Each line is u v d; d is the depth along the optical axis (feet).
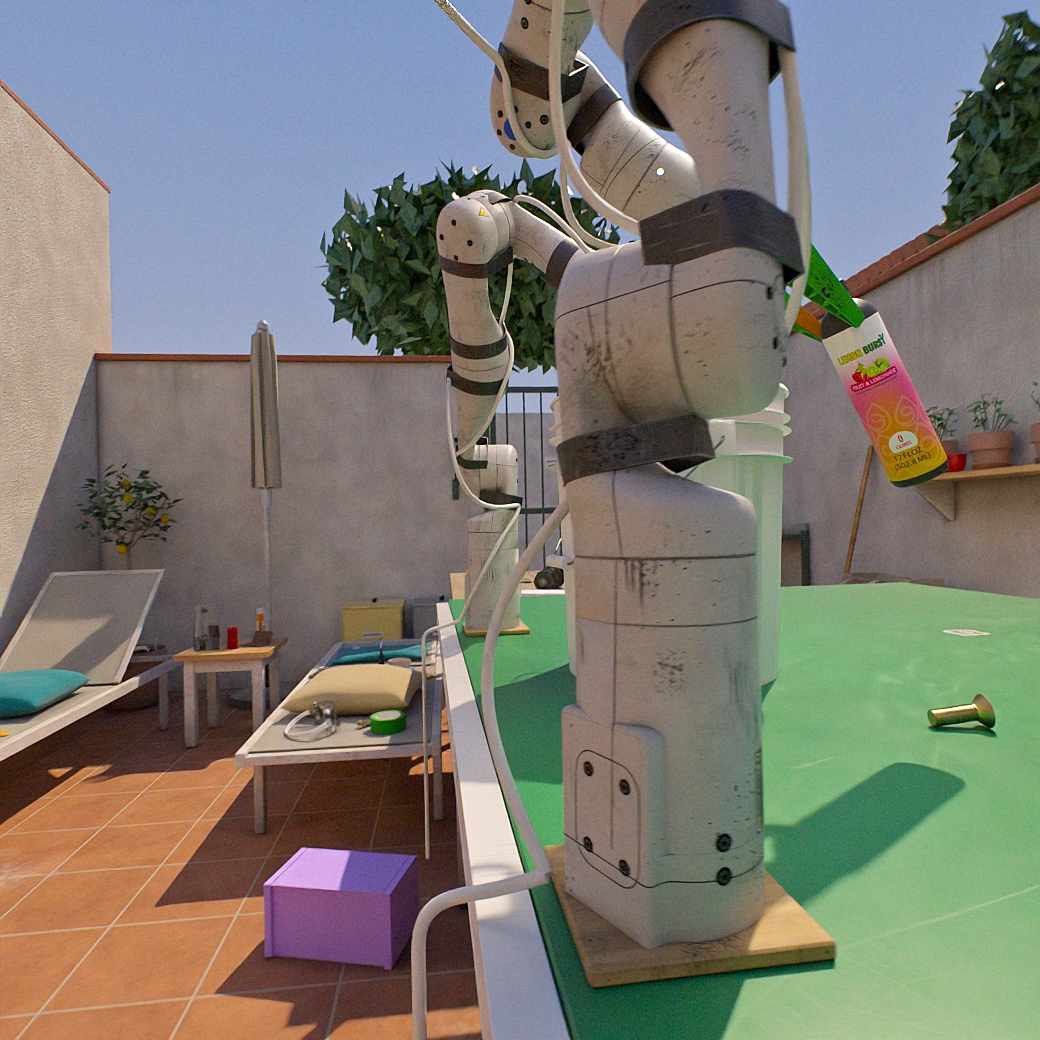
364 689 7.674
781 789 1.606
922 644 3.342
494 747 1.245
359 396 13.872
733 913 1.006
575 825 1.108
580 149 2.189
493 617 1.335
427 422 14.032
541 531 1.313
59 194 12.133
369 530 13.889
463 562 14.111
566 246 2.971
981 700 2.022
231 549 13.572
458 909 5.649
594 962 0.951
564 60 1.820
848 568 10.055
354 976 4.842
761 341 0.979
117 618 10.419
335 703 7.592
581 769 1.093
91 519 12.971
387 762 9.167
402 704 7.556
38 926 5.549
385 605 12.754
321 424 13.783
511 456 3.932
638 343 1.012
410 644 12.024
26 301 11.092
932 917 1.088
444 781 8.448
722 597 1.003
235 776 8.777
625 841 1.011
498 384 3.543
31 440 11.140
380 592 13.912
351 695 7.623
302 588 13.731
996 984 0.932
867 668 2.847
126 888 6.101
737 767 1.014
